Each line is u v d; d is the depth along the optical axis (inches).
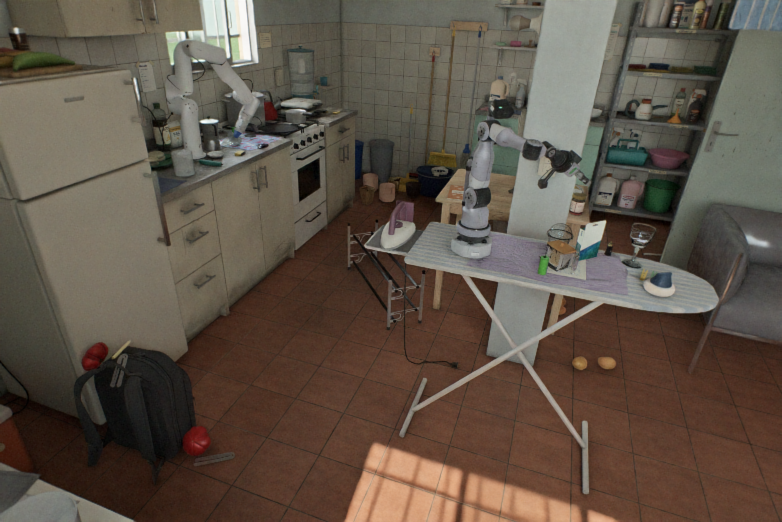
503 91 165.50
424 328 110.39
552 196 82.93
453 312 116.55
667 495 74.10
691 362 99.45
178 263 92.40
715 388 95.77
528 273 63.85
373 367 97.98
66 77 63.94
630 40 144.71
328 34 178.07
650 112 152.77
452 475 76.01
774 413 90.23
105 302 76.31
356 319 112.65
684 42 151.89
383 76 189.18
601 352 104.72
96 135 69.26
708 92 155.14
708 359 103.78
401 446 80.68
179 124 111.29
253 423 84.02
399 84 188.41
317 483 73.96
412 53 181.61
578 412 88.83
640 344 107.70
